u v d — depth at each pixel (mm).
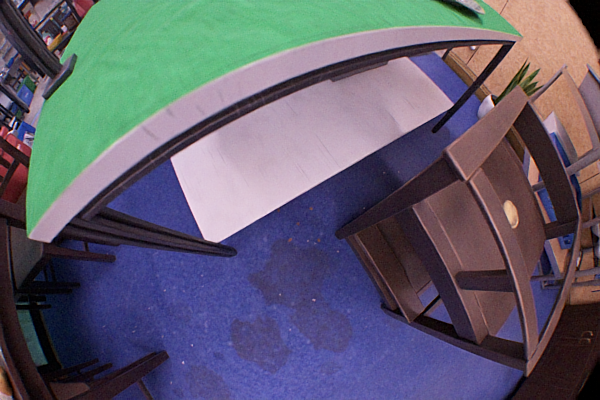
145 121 115
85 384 302
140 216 900
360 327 759
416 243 352
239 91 140
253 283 819
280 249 851
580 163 145
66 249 545
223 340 757
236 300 802
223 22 141
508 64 661
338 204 892
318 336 756
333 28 134
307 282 815
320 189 910
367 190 905
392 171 926
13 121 943
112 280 819
